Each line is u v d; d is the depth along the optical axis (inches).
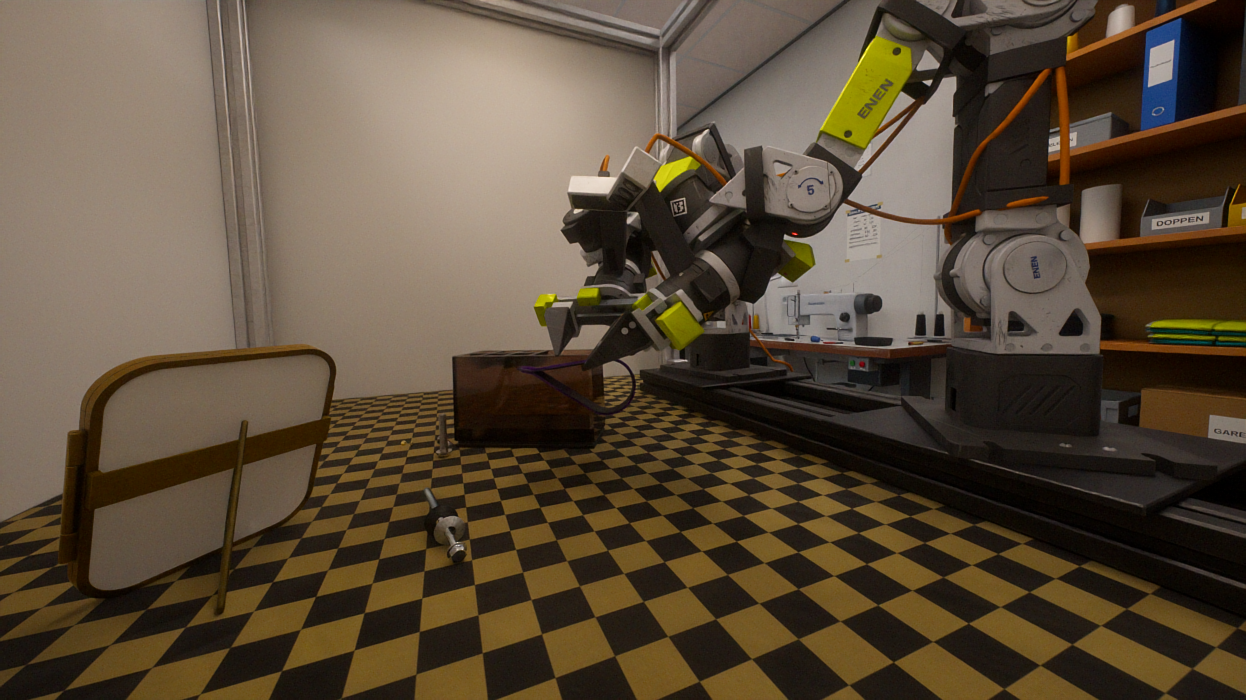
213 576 9.88
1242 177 51.24
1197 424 48.77
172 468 9.09
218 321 25.70
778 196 13.85
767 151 13.85
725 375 24.63
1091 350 11.87
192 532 10.13
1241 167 51.27
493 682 6.87
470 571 9.87
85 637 8.04
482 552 10.65
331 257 30.74
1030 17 11.80
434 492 14.36
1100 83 61.51
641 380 37.22
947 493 12.52
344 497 14.11
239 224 27.65
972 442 11.61
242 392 10.00
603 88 38.12
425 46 32.37
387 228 32.04
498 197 35.08
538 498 13.72
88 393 7.82
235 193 27.32
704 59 118.20
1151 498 8.85
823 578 9.34
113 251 17.75
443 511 11.42
